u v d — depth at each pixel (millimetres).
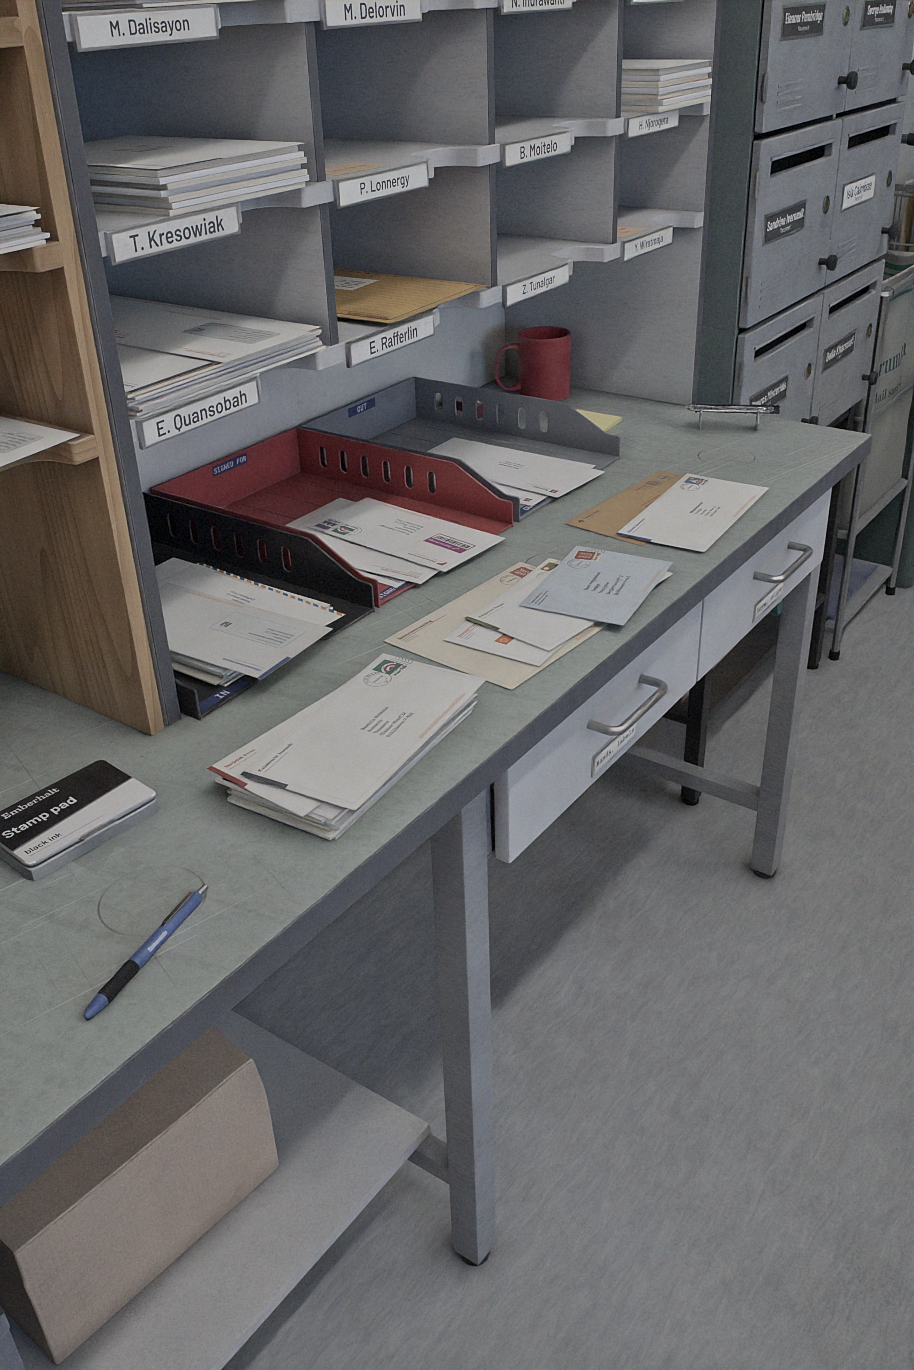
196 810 980
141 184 936
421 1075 1728
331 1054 1768
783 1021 1789
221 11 968
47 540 1040
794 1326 1383
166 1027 778
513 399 1692
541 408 1672
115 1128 1214
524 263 1418
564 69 1434
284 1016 1836
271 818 968
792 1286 1426
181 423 998
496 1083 1711
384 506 1493
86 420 933
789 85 1675
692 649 1407
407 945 1961
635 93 1477
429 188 1305
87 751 1061
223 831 955
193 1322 1230
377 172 1106
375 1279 1456
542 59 1445
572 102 1447
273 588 1277
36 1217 1127
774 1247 1472
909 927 1951
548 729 1107
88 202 870
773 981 1860
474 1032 1255
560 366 1836
